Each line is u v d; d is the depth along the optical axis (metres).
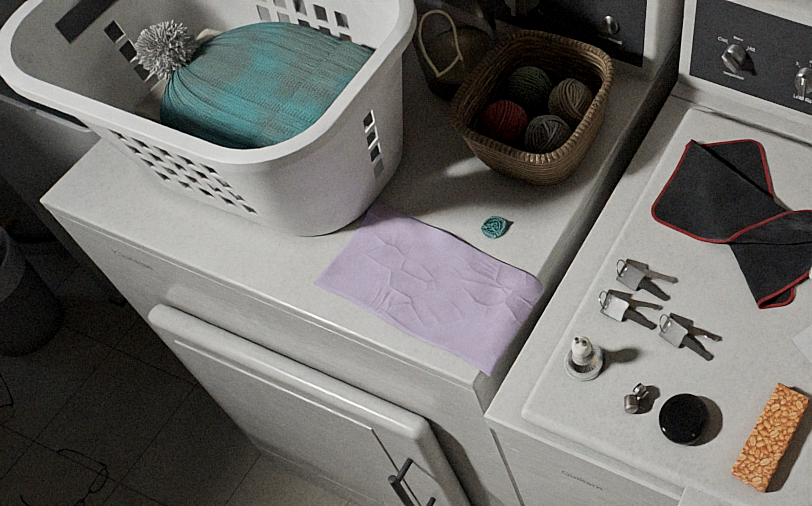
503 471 1.409
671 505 1.139
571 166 1.351
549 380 1.166
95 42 1.286
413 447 1.368
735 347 1.198
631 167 1.388
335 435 1.481
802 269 1.261
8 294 2.056
